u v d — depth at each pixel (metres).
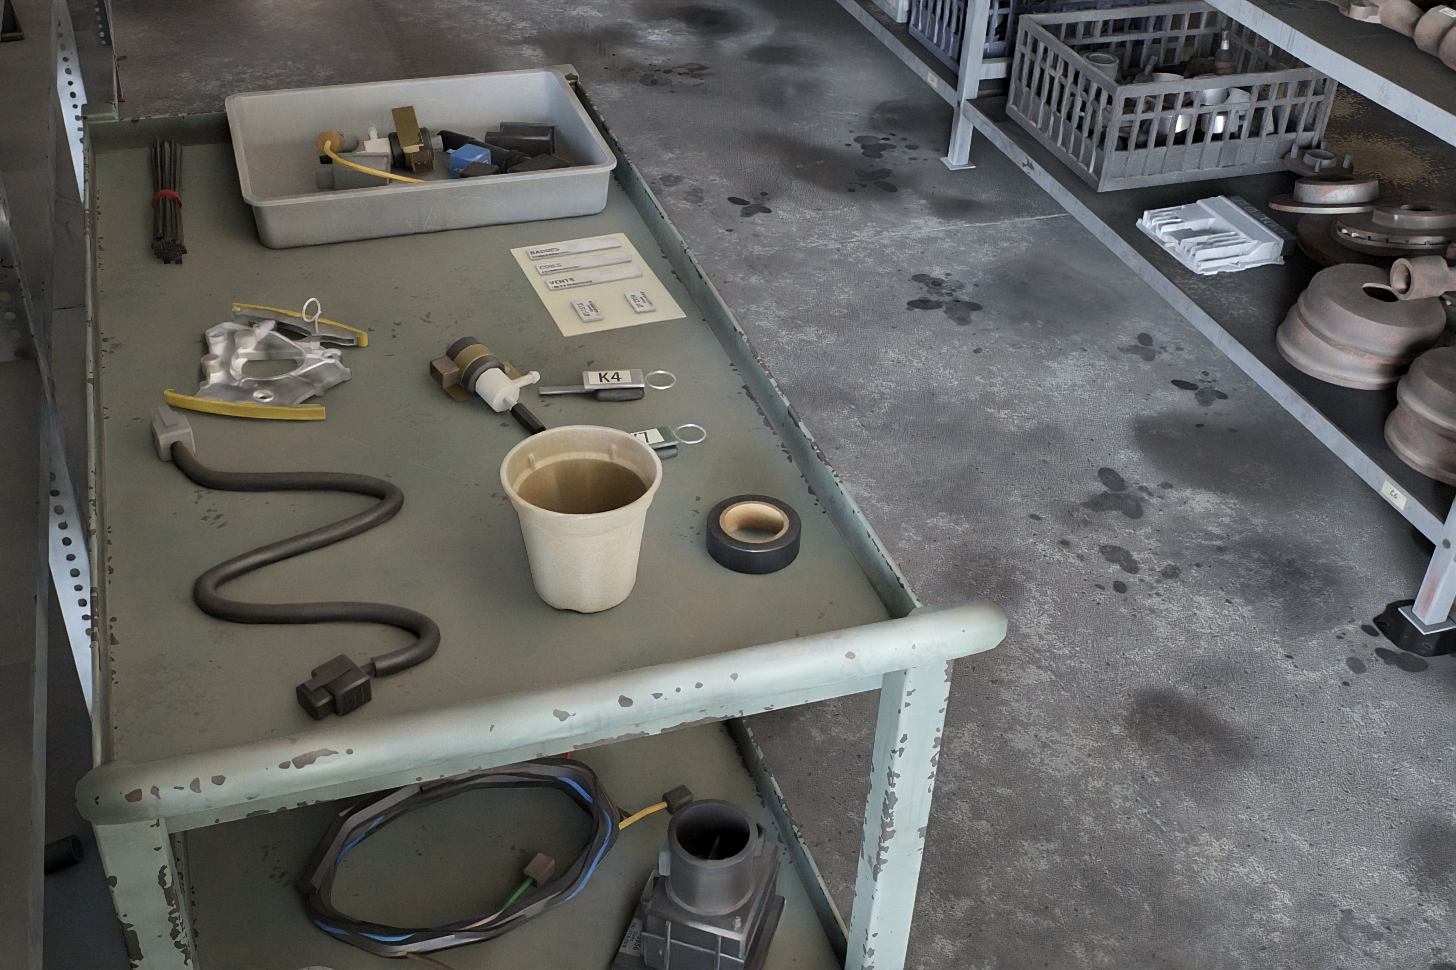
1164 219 2.957
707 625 0.954
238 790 0.670
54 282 2.739
